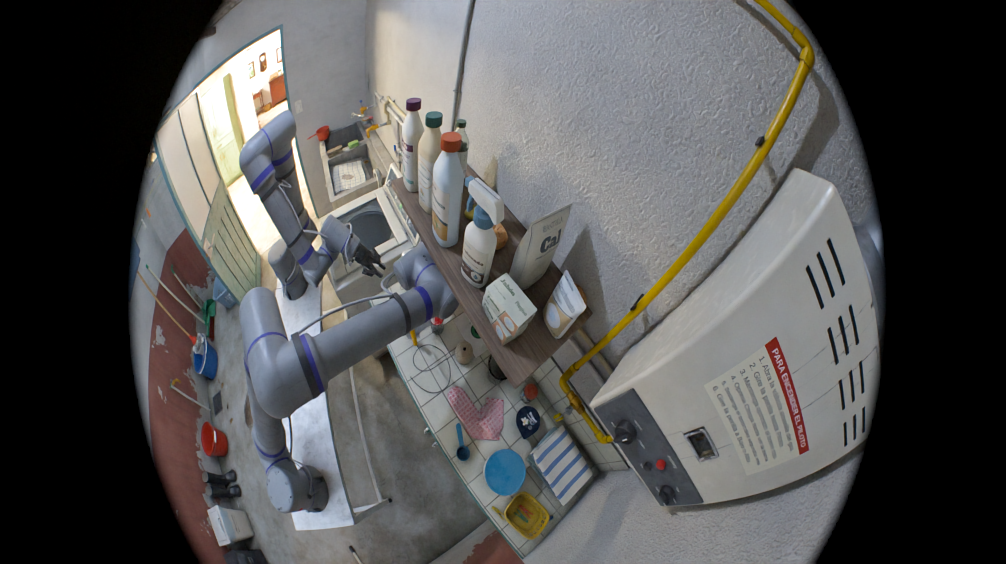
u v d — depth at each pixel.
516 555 0.747
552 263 0.703
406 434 1.560
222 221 0.915
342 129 1.727
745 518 0.179
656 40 0.236
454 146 0.446
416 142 0.585
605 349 0.672
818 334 0.086
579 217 0.574
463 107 0.732
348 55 1.259
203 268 1.008
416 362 0.985
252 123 1.953
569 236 0.626
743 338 0.185
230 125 1.376
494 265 0.649
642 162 0.387
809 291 0.094
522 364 0.539
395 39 0.879
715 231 0.316
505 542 0.920
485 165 0.779
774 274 0.134
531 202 0.686
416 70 0.856
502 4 0.407
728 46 0.138
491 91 0.604
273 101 3.429
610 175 0.458
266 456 0.451
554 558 0.585
